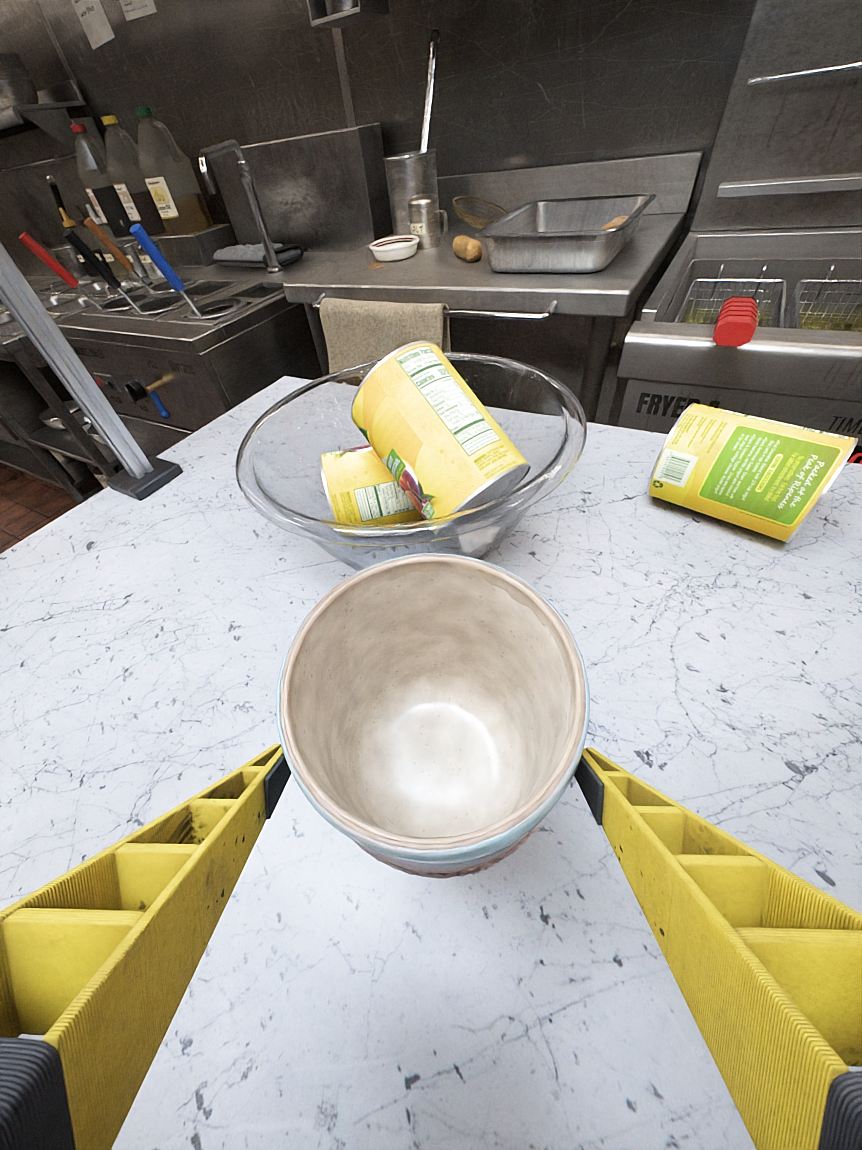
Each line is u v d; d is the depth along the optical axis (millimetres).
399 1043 169
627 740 236
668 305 703
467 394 259
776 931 55
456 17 967
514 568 332
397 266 948
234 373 1003
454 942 188
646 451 414
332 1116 159
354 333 894
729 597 291
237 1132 159
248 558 377
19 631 350
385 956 187
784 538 300
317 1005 179
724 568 308
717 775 219
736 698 245
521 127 1038
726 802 211
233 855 80
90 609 357
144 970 55
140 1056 55
